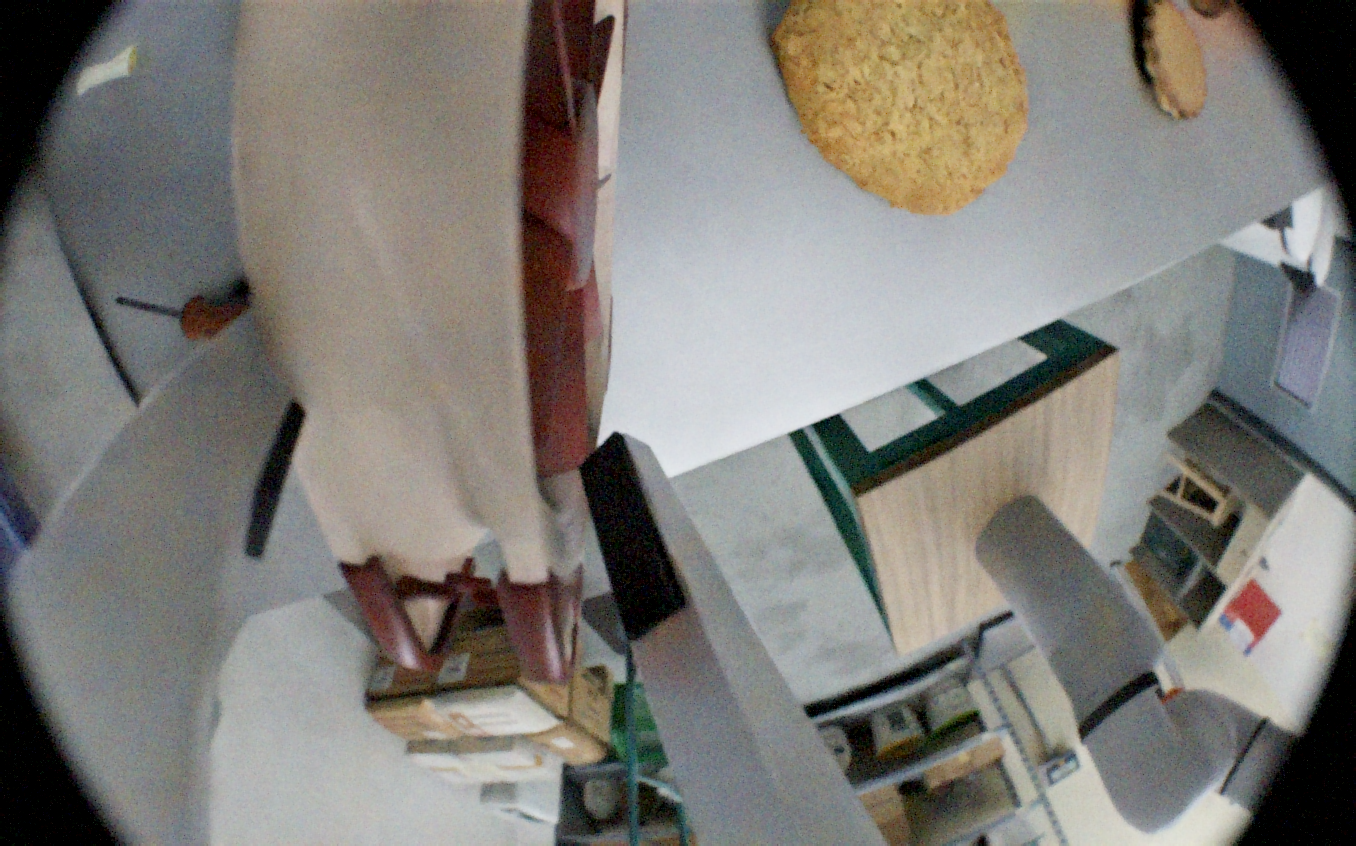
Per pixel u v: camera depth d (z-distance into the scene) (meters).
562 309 0.058
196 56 0.077
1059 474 0.359
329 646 1.294
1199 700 0.143
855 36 0.099
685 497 1.325
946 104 0.108
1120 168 0.124
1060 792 1.295
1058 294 0.154
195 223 0.111
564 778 2.204
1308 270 0.459
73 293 0.099
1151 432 1.409
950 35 0.097
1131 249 0.143
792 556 1.482
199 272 0.121
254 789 0.703
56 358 0.087
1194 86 0.088
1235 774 0.085
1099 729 0.195
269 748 0.842
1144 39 0.087
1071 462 0.353
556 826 1.833
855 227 0.140
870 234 0.141
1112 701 0.190
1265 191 0.114
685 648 0.051
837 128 0.116
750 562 1.479
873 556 0.380
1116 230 0.139
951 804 1.572
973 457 0.335
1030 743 1.608
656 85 0.115
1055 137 0.121
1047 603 0.283
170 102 0.082
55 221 0.079
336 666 1.280
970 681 2.090
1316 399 0.650
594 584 1.482
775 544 1.447
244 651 0.942
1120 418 1.344
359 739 1.198
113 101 0.068
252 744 0.793
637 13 0.103
